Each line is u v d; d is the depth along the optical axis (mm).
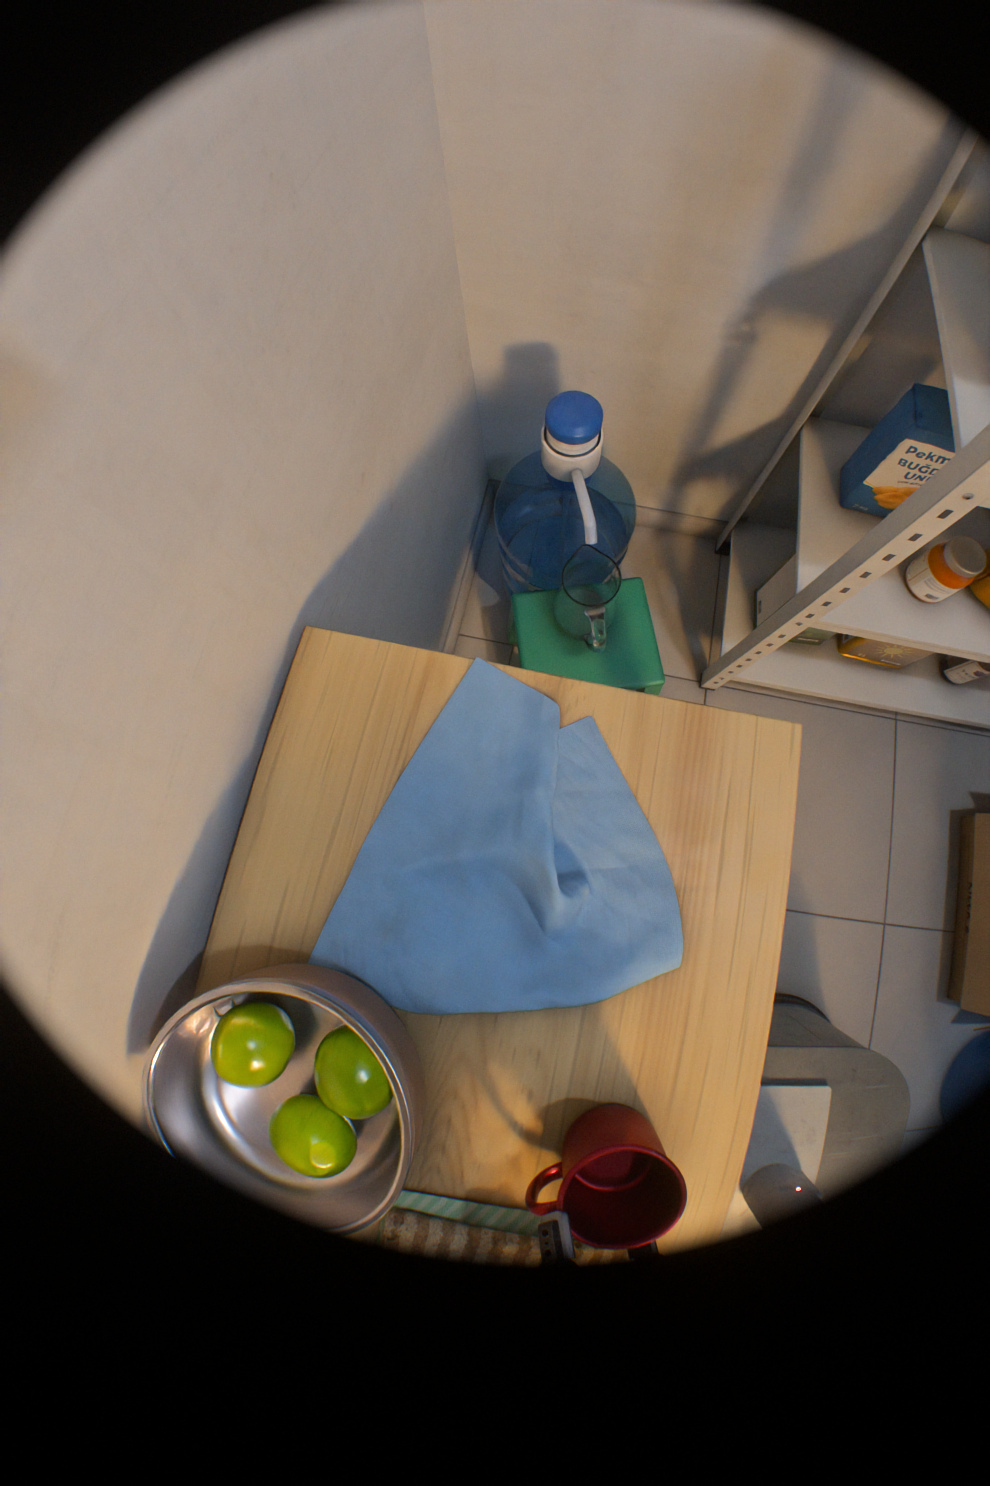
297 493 510
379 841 476
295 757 500
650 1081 416
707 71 506
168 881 410
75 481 272
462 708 514
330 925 450
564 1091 414
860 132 522
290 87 346
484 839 461
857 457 824
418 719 511
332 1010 359
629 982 427
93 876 327
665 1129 403
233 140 313
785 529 1269
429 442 864
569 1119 406
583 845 476
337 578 633
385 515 742
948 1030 1034
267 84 321
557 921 431
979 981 947
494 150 638
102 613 310
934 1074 1002
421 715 513
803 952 1099
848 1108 756
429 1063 420
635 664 991
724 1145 397
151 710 367
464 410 1029
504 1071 419
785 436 991
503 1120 406
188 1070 385
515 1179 389
